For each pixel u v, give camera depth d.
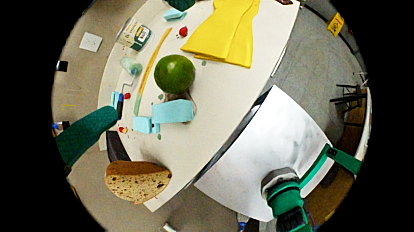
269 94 0.296
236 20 0.140
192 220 0.365
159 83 0.126
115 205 0.145
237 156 0.328
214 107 0.166
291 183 0.177
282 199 0.147
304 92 0.756
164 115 0.159
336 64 0.450
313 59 0.664
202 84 0.174
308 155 0.226
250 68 0.147
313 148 0.220
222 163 0.345
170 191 0.205
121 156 0.248
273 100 0.292
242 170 0.318
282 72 0.850
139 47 0.242
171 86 0.128
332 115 0.563
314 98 0.700
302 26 0.641
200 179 0.375
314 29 0.538
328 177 0.244
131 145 0.267
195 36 0.164
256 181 0.296
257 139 0.307
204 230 0.302
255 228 0.363
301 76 0.763
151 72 0.226
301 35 0.687
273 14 0.121
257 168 0.300
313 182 0.185
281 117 0.281
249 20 0.141
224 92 0.161
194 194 0.620
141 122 0.185
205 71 0.173
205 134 0.170
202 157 0.172
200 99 0.175
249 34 0.141
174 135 0.193
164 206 0.381
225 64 0.161
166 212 0.343
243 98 0.150
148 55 0.240
